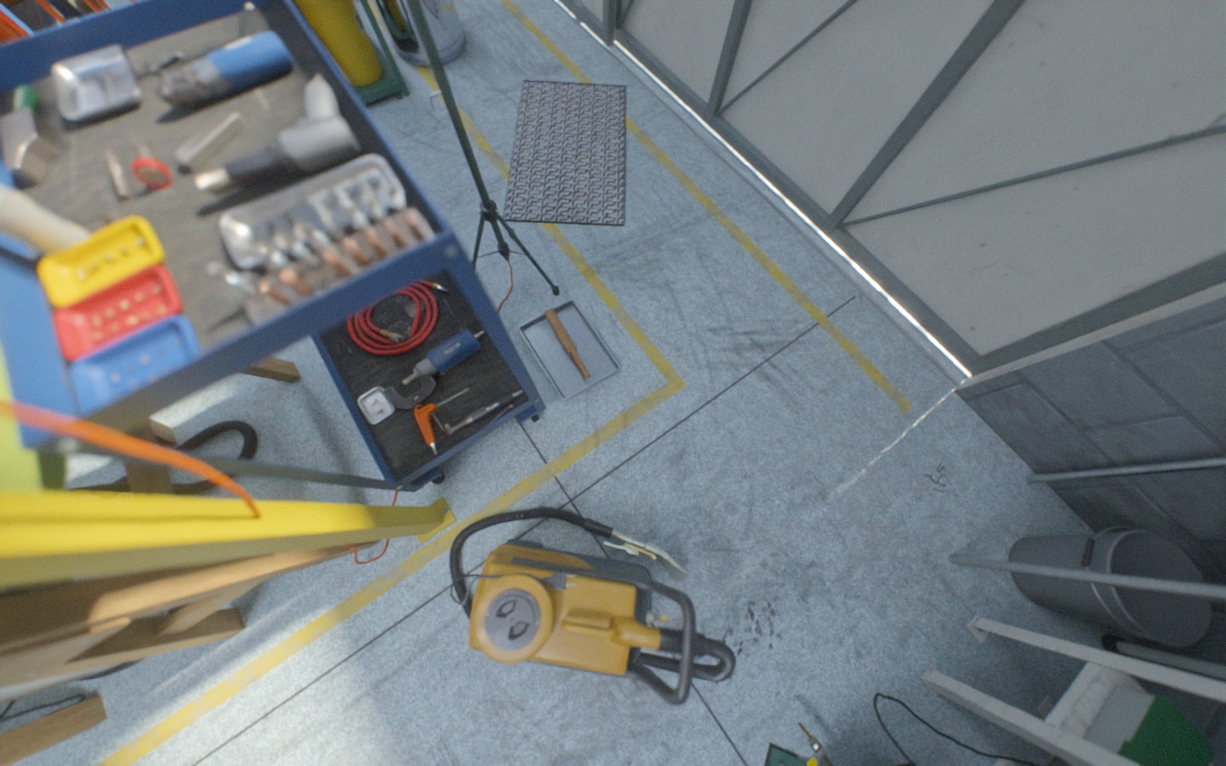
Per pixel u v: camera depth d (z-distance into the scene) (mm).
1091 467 1031
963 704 879
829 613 1021
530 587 673
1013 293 1051
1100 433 971
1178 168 711
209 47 528
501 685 940
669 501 1103
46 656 494
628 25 1671
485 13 1826
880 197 1206
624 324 1289
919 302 1272
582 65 1724
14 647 452
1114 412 923
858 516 1109
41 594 486
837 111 1169
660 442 1160
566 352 1244
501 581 675
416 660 950
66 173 445
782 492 1124
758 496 1118
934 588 1051
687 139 1593
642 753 904
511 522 1068
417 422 949
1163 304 800
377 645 957
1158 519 963
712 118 1539
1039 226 929
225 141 466
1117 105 731
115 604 539
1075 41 731
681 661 621
